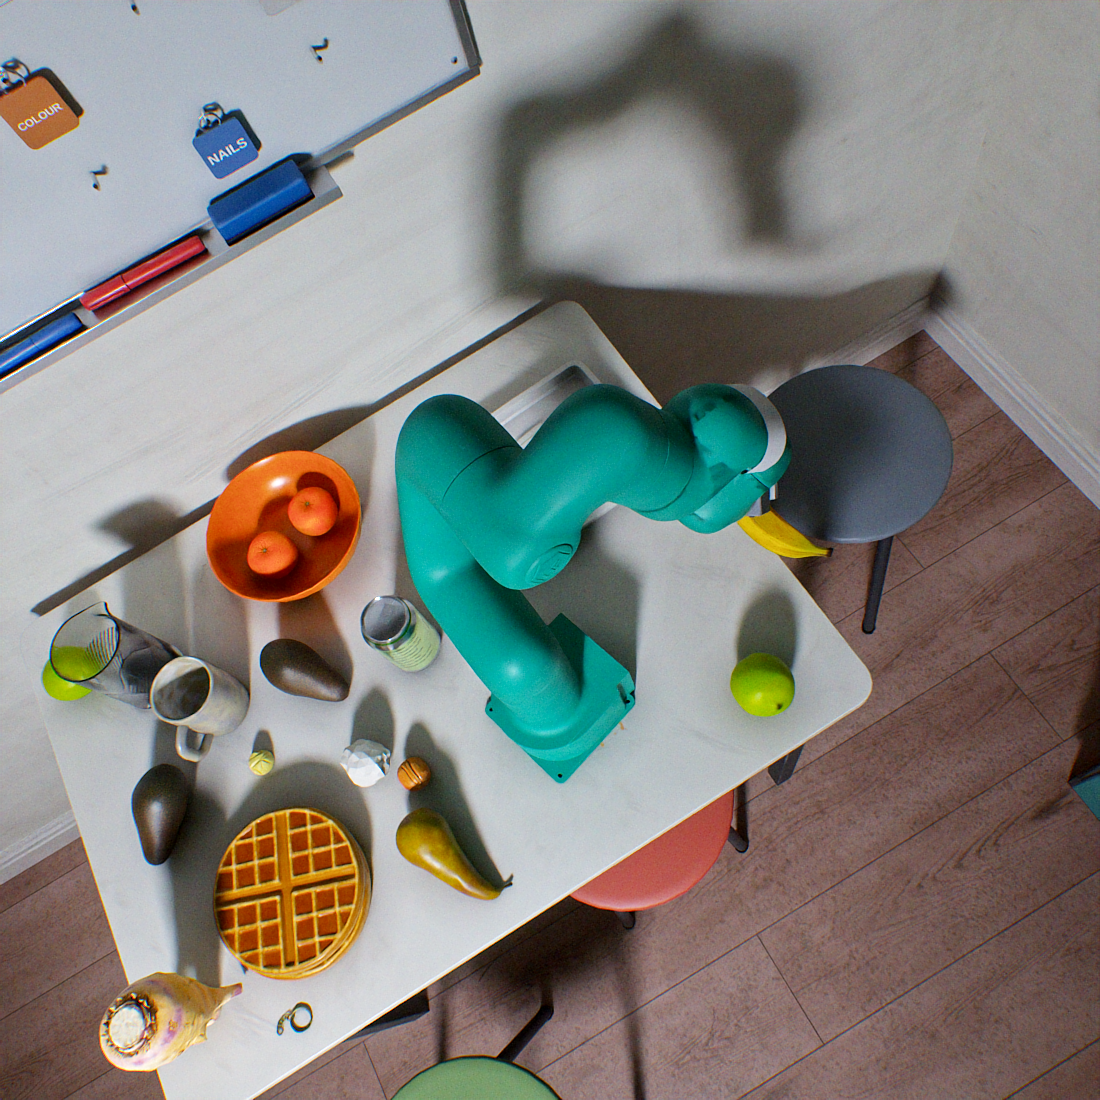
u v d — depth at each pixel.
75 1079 1.721
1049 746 1.628
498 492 0.630
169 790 1.041
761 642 1.042
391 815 1.045
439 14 0.862
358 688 1.111
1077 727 1.631
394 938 0.994
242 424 1.188
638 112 1.100
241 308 1.037
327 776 1.077
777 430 0.738
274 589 1.170
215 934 1.032
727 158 1.246
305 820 1.024
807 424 1.448
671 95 1.104
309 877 0.999
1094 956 1.498
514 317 1.289
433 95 0.923
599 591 1.101
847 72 1.228
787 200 1.390
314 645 1.143
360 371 1.220
